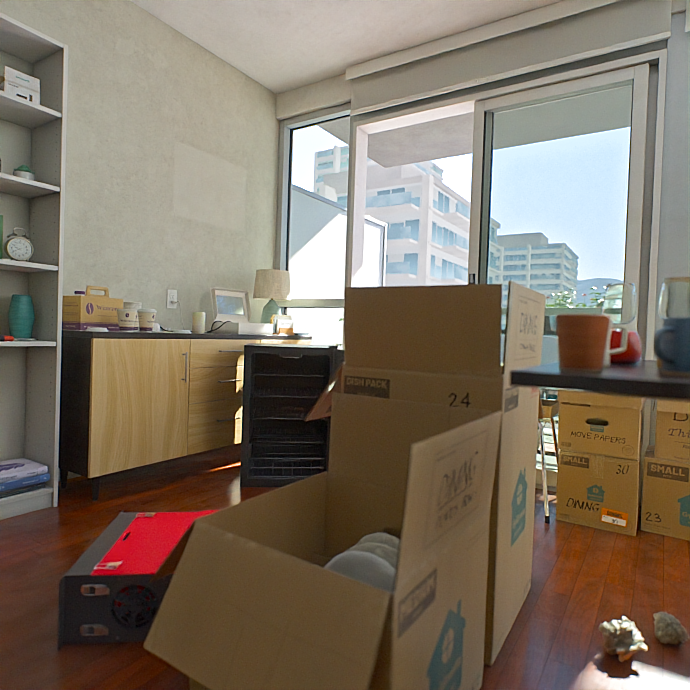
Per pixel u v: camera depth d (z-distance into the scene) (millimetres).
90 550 1392
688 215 2375
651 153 2501
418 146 4755
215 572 938
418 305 1315
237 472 2800
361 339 1416
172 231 3017
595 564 1806
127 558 1352
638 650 1312
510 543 1341
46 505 2170
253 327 3101
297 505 1303
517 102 2812
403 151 4899
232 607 883
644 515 2141
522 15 2709
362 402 1353
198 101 3142
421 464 785
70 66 2471
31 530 1931
